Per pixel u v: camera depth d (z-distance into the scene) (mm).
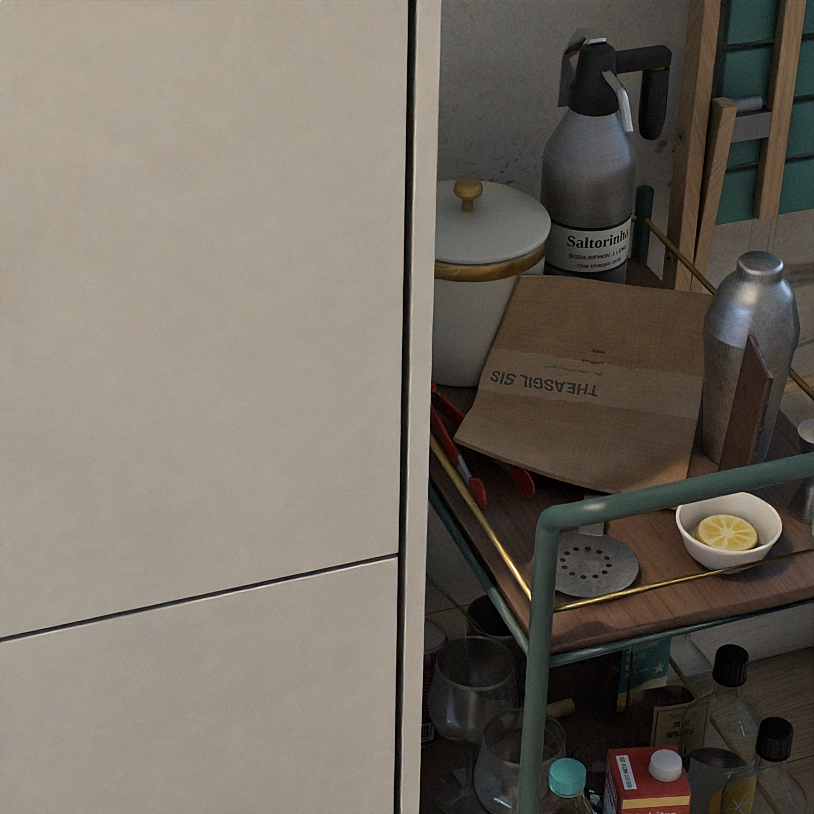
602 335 1928
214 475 1481
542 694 1627
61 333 1368
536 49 2063
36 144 1285
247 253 1386
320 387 1472
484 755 2220
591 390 1916
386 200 1403
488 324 1895
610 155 1926
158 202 1339
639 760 1935
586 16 2063
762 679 2661
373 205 1401
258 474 1495
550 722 2267
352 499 1541
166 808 1653
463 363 1919
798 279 2365
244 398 1453
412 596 1620
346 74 1337
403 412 1529
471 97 2067
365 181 1388
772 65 2084
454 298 1874
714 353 1768
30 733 1556
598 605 1665
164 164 1325
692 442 1860
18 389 1380
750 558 1672
